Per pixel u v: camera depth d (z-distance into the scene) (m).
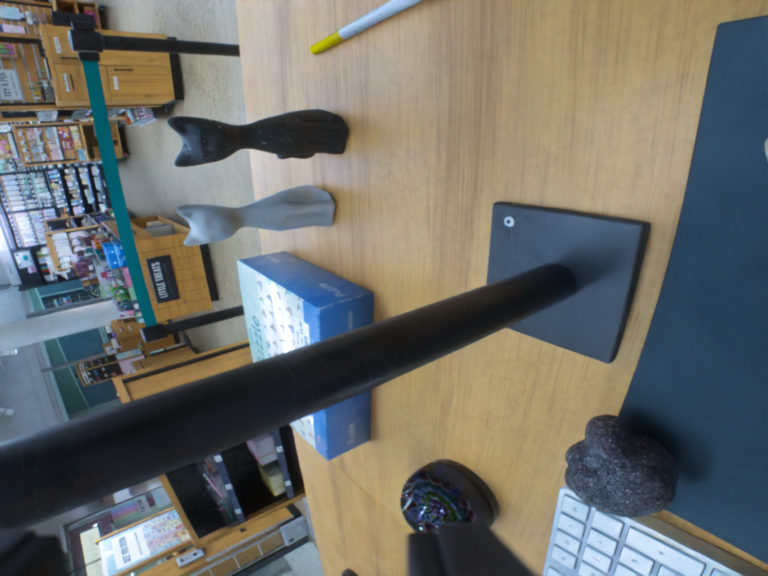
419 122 0.234
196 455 0.088
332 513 0.581
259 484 2.295
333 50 0.269
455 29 0.193
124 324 6.238
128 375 1.827
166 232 4.041
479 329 0.142
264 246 0.453
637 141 0.150
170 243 3.436
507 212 0.200
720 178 0.130
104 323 6.815
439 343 0.131
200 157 0.242
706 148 0.130
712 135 0.127
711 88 0.123
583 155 0.169
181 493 1.978
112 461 0.077
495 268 0.216
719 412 0.151
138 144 4.910
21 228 7.512
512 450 0.257
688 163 0.139
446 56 0.204
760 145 0.118
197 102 2.946
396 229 0.279
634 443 0.165
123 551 2.536
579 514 0.212
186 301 3.695
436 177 0.238
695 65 0.126
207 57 2.590
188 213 0.273
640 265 0.162
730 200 0.130
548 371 0.218
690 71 0.127
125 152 5.754
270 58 0.332
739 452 0.148
